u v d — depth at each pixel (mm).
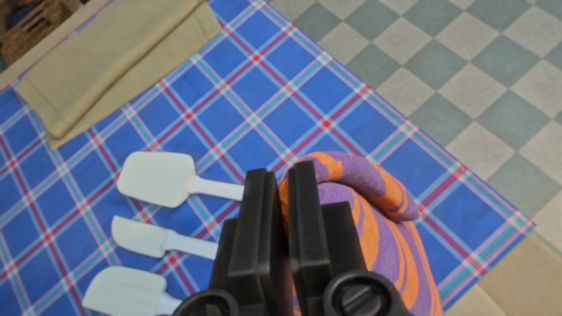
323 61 421
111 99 472
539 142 1164
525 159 1156
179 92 455
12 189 465
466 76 1294
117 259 397
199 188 392
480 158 1189
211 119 430
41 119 480
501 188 1144
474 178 340
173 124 441
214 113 432
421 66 1348
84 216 426
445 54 1342
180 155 402
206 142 421
